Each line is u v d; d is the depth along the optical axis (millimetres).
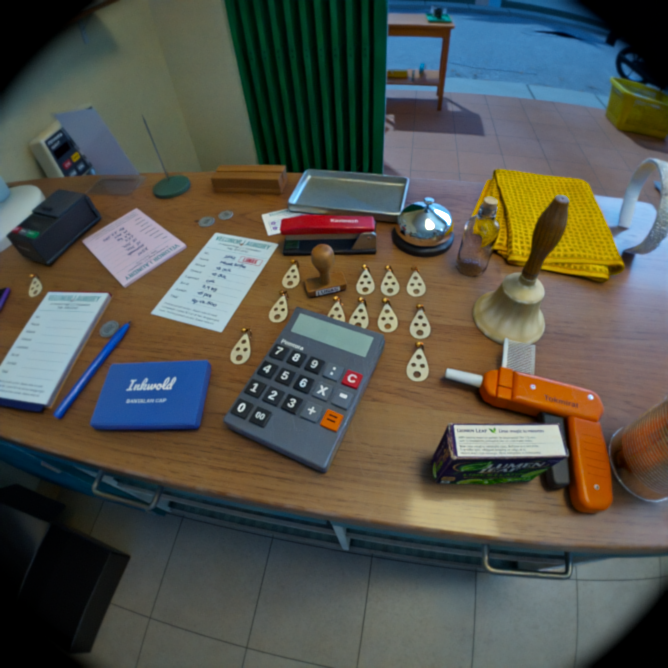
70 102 1012
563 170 2155
